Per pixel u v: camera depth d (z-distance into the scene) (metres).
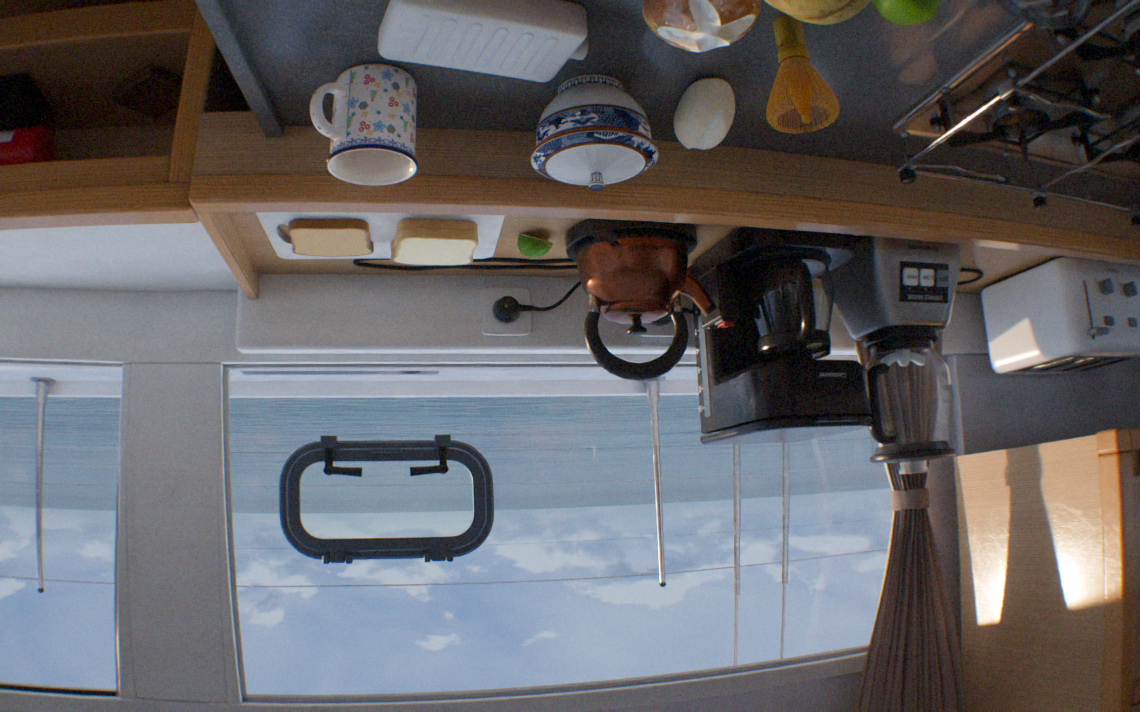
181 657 1.063
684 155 0.896
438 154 0.836
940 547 1.347
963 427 1.375
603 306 1.030
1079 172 0.916
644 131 0.729
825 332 1.019
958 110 0.784
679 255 1.005
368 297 1.185
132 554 1.076
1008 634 1.155
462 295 1.214
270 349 1.146
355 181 0.748
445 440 1.181
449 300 1.209
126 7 0.819
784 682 1.235
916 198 0.957
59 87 0.946
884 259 1.039
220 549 1.108
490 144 0.850
